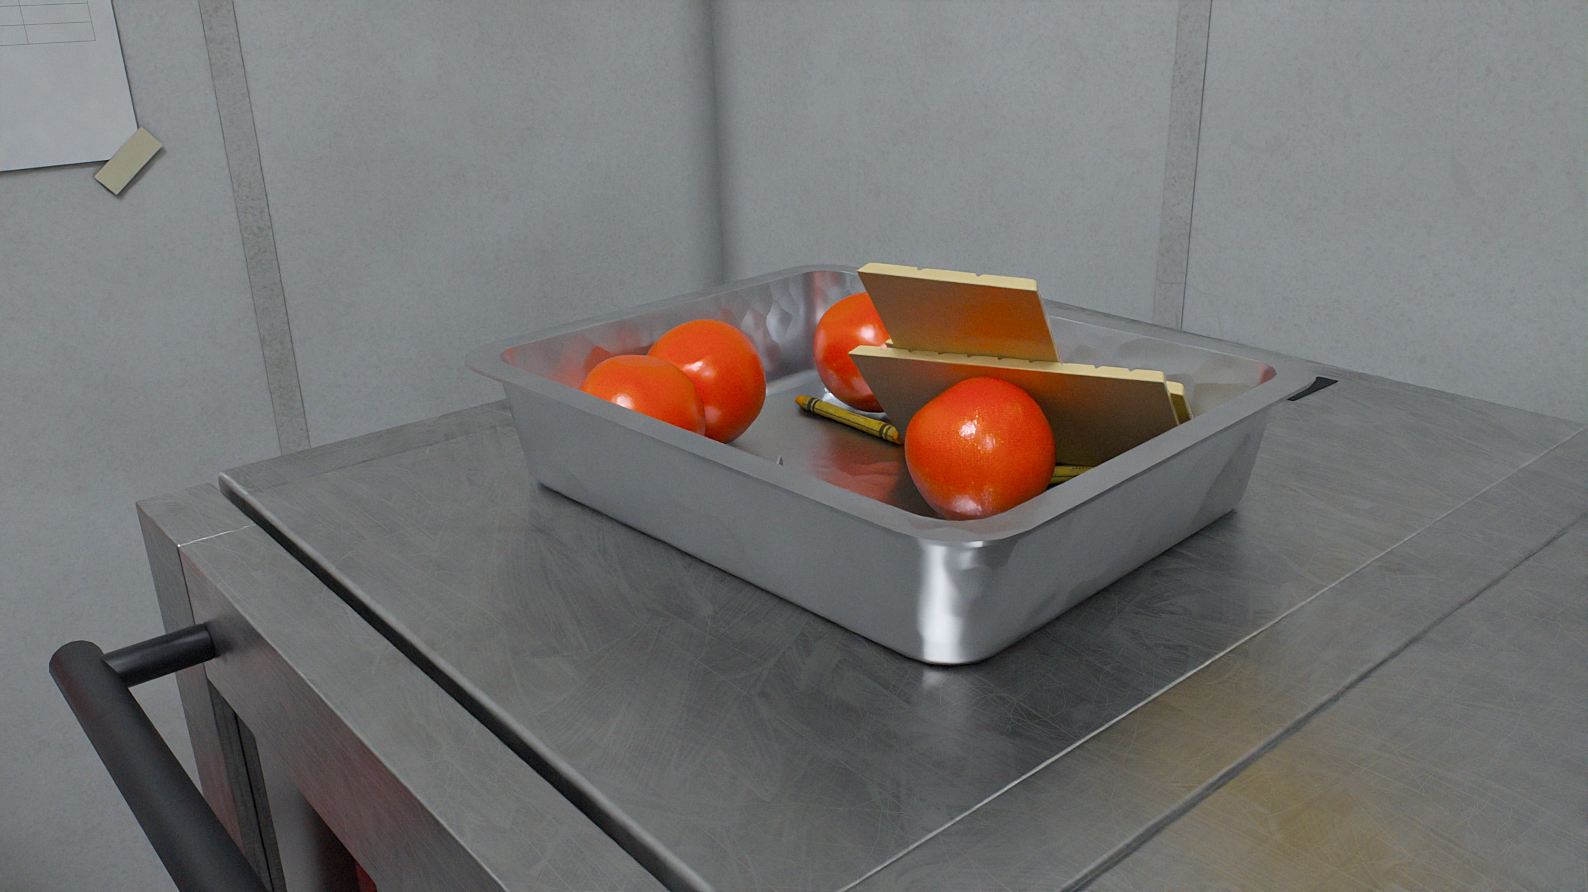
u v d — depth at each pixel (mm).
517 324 1189
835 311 695
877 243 1141
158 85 939
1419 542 552
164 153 954
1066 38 933
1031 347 548
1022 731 425
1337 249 817
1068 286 990
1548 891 350
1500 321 752
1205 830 376
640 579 533
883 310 565
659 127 1233
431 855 407
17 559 963
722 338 640
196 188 975
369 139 1052
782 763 411
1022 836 375
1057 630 487
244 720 567
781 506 483
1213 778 400
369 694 461
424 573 542
